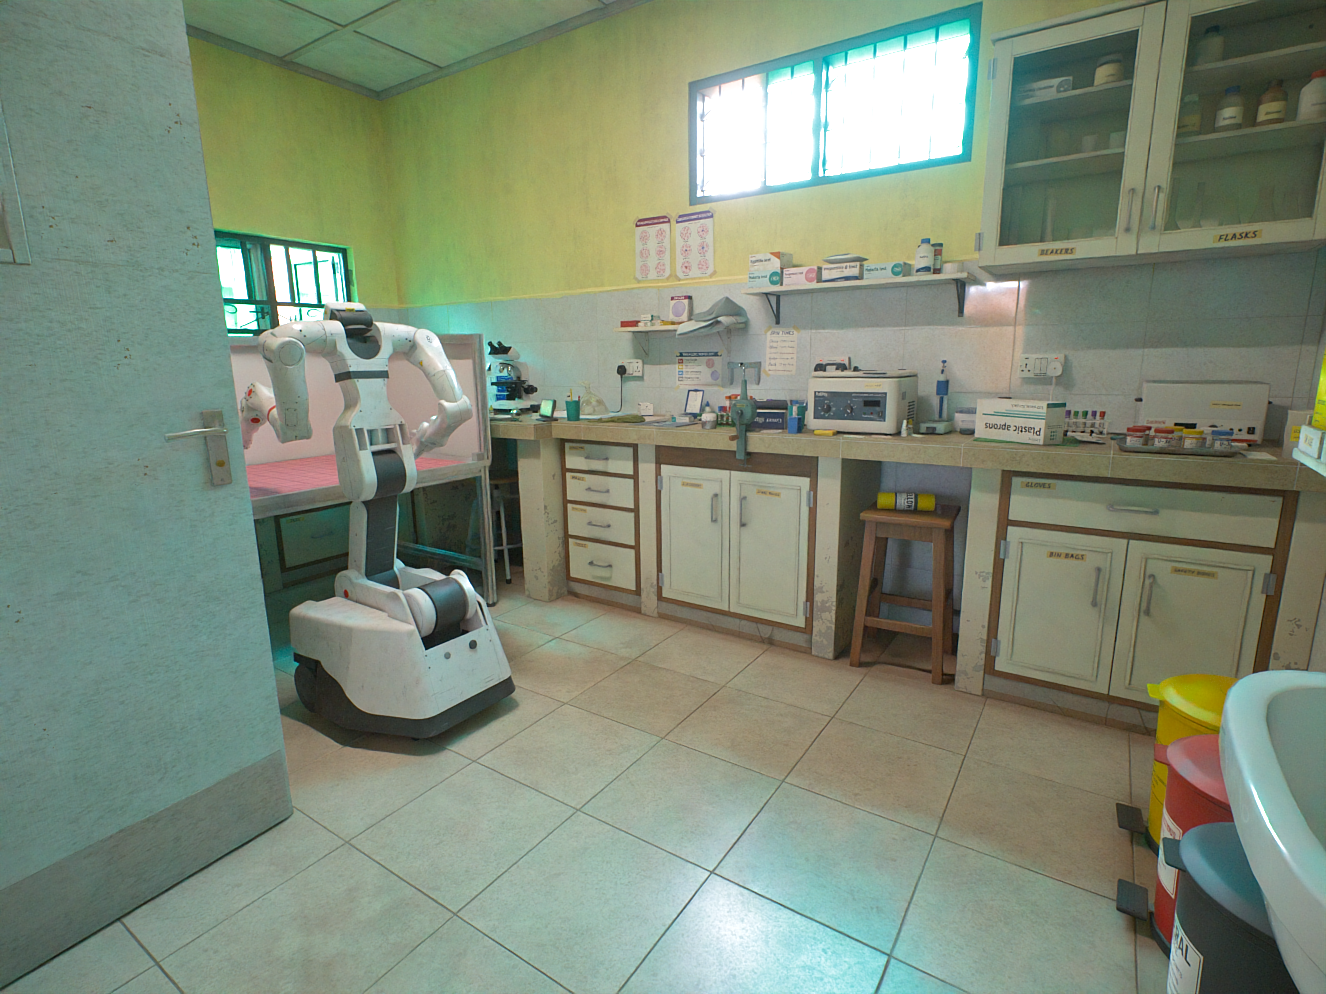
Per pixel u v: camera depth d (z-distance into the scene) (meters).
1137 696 2.061
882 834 1.659
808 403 2.549
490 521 3.162
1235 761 0.582
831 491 2.496
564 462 3.217
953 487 2.754
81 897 1.367
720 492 2.758
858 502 2.677
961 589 2.806
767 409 2.908
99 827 1.384
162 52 1.356
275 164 3.809
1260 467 1.772
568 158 3.554
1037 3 2.336
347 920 1.424
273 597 3.402
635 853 1.606
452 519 3.870
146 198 1.355
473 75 3.823
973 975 1.279
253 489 2.430
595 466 3.113
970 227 2.568
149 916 1.441
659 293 3.374
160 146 1.368
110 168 1.301
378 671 2.032
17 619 1.243
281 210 3.860
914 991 1.248
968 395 2.664
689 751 2.020
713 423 2.721
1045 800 1.777
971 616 2.294
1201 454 1.850
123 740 1.406
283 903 1.472
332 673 2.093
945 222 2.613
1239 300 2.169
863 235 2.790
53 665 1.295
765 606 2.737
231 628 1.574
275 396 2.020
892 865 1.557
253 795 1.654
